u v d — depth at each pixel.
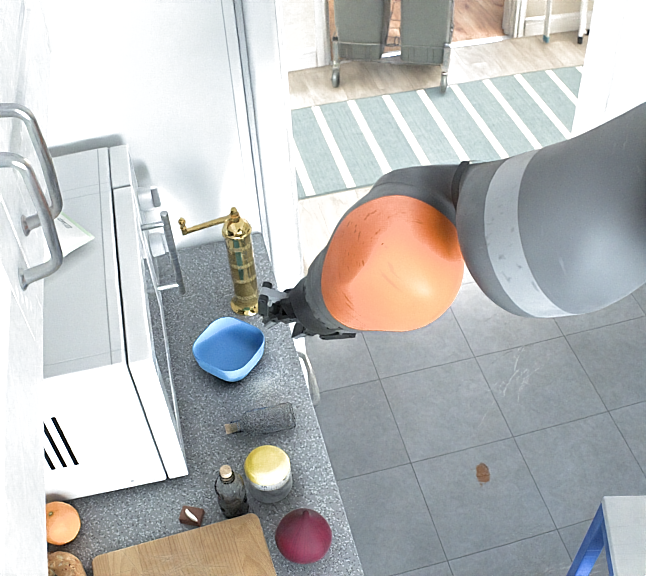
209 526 1.029
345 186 3.011
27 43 0.928
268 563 0.988
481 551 1.953
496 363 2.377
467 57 3.668
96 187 1.148
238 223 1.204
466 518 2.022
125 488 1.100
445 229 0.733
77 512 1.046
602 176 0.538
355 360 2.417
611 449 2.137
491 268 0.601
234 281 1.283
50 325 0.957
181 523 1.057
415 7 3.213
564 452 2.142
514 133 3.208
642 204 0.533
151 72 1.195
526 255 0.571
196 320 1.321
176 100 1.240
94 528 1.056
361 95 3.466
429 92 3.455
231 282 1.380
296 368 1.238
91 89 1.190
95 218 1.098
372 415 2.270
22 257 0.694
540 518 2.006
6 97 0.749
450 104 3.379
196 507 1.062
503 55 3.671
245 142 1.328
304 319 0.903
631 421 2.197
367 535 2.005
